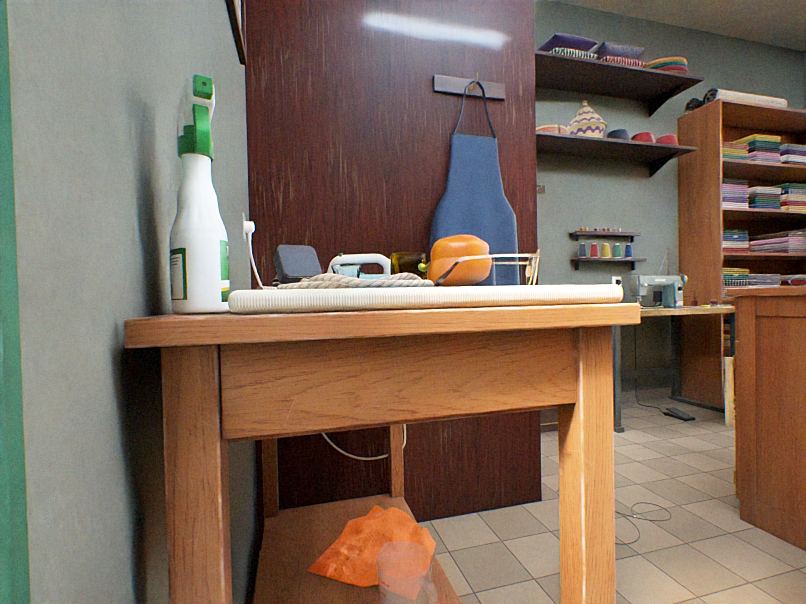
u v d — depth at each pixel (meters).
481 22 1.596
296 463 1.428
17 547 0.203
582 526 0.461
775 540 1.393
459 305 0.411
